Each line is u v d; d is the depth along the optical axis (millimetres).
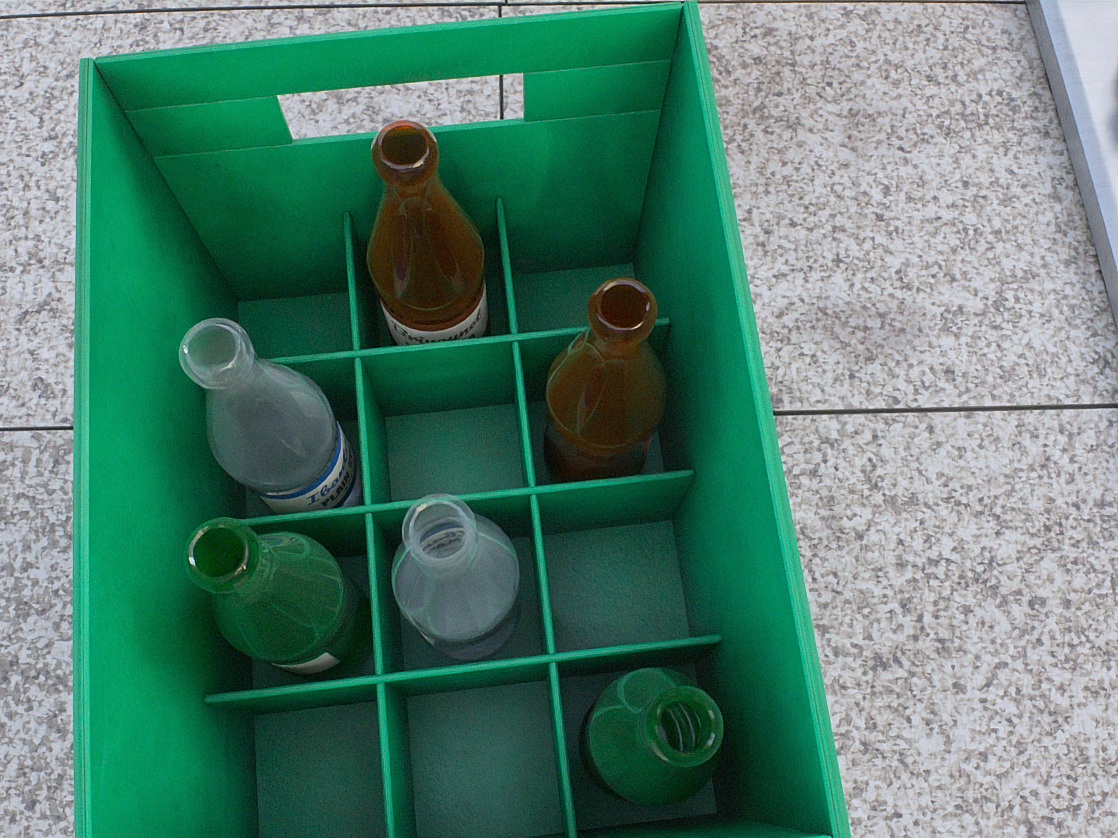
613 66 501
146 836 421
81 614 389
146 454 473
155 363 501
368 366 584
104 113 465
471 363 597
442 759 609
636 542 647
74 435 411
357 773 607
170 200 555
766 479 410
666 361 607
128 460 449
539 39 476
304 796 603
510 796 604
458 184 582
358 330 575
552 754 611
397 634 604
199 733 506
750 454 432
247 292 675
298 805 601
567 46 483
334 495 590
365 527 575
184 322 557
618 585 639
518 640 629
